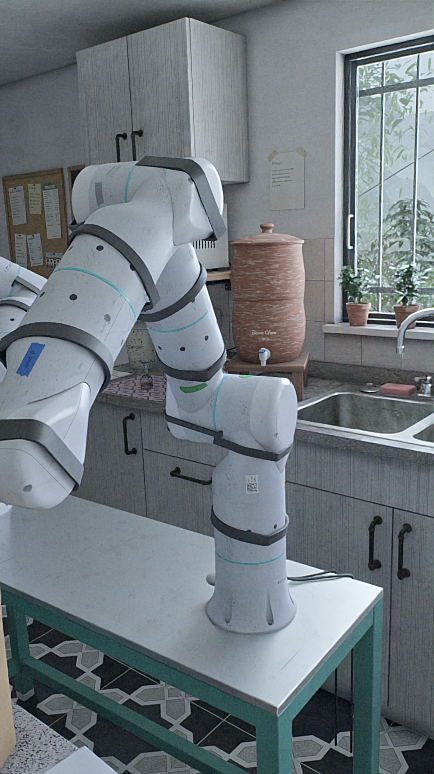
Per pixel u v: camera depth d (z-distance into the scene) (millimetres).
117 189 808
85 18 2378
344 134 2292
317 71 2248
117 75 2393
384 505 1761
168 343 971
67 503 1671
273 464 1060
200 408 1061
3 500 594
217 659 1035
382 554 1790
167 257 766
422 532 1701
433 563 1698
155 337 978
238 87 2396
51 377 617
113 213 724
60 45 2695
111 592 1243
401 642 1807
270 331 2100
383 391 2153
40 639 2432
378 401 2151
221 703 995
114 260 694
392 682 1852
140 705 2069
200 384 1022
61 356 630
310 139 2315
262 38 2357
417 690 1804
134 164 817
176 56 2207
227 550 1096
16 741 725
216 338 1000
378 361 2312
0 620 693
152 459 2314
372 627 1208
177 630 1115
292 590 1226
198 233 797
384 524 1768
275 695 949
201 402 1054
